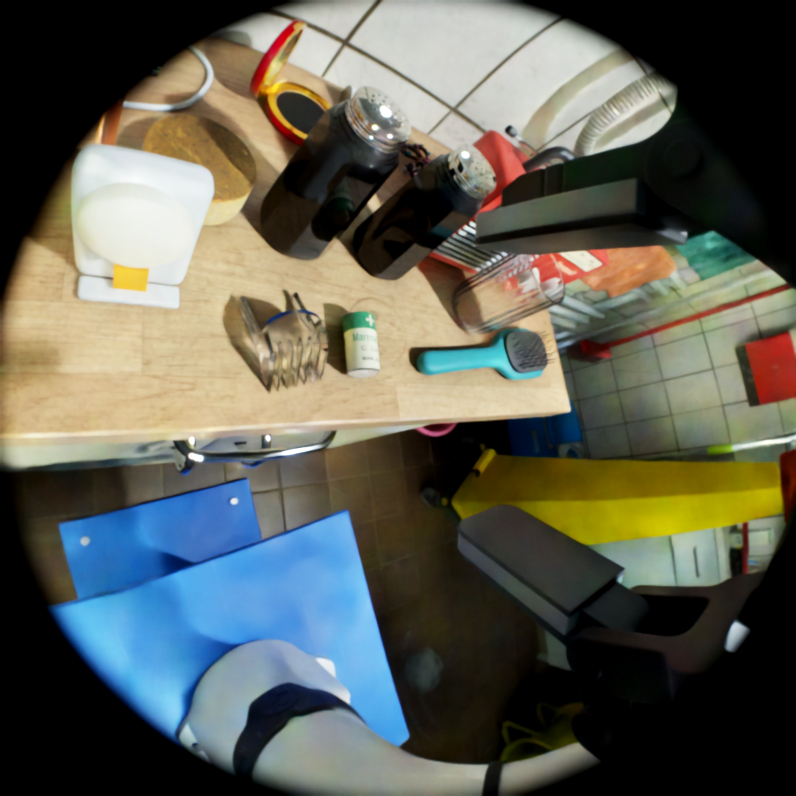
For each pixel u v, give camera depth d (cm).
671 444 148.5
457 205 25.0
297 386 25.8
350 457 120.4
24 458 42.9
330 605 42.5
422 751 110.5
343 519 46.2
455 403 36.1
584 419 179.3
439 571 133.4
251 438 54.5
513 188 7.1
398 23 29.9
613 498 95.2
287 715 24.8
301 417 25.5
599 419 173.5
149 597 31.3
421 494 133.7
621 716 6.1
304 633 39.7
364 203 24.1
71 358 17.5
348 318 27.8
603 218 5.3
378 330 31.8
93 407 17.8
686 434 143.8
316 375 27.0
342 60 33.4
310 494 108.9
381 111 18.4
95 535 72.3
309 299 28.0
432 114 41.9
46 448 37.2
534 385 46.6
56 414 16.5
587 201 5.4
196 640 32.8
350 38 31.1
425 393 33.8
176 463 49.7
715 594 5.9
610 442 169.3
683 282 82.2
